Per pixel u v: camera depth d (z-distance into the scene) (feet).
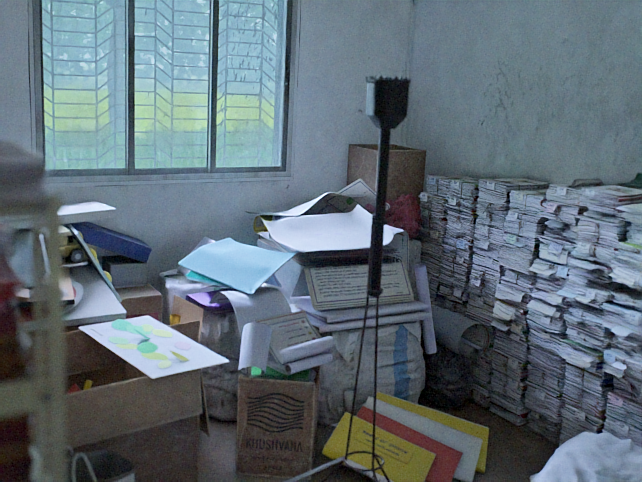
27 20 13.346
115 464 9.667
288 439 11.467
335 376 12.864
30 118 13.683
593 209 12.044
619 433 11.895
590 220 11.813
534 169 14.433
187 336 12.450
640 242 11.122
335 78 16.520
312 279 12.891
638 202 11.654
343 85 16.650
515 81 14.697
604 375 12.080
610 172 13.003
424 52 16.917
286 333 12.000
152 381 10.113
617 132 12.836
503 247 13.631
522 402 13.657
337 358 12.823
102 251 14.787
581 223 12.068
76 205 13.991
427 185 15.602
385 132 9.017
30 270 12.159
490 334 14.157
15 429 4.028
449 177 15.664
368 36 16.713
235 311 11.905
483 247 14.115
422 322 13.925
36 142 13.800
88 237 13.778
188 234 15.580
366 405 12.373
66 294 11.862
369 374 13.052
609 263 11.640
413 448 11.719
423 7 16.849
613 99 12.861
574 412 12.597
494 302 13.878
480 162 15.646
